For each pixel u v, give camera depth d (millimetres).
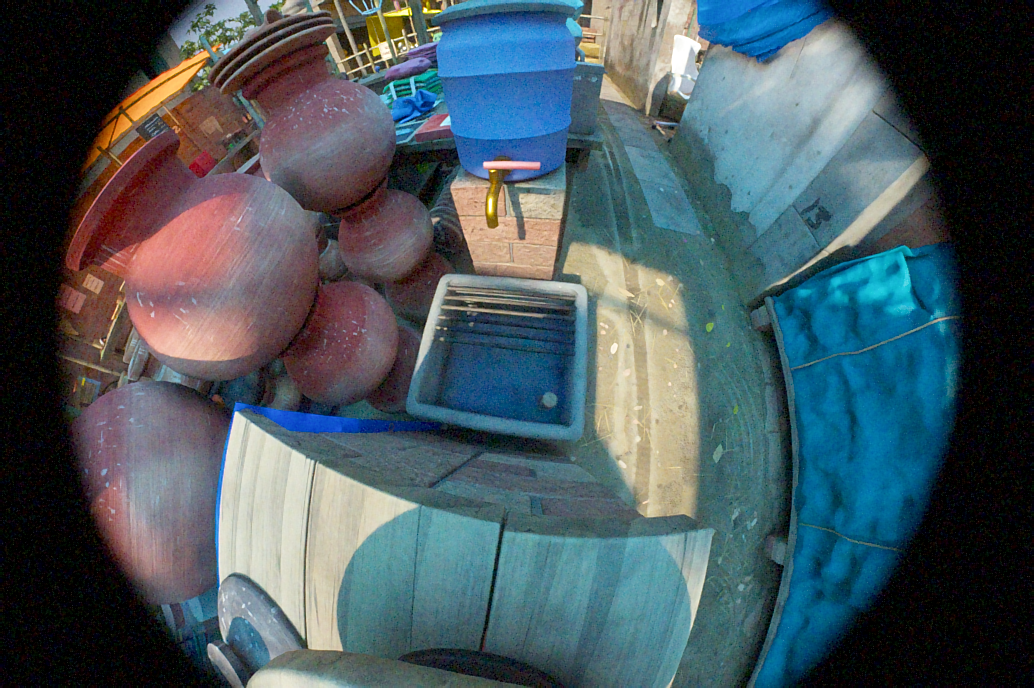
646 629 66
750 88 581
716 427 767
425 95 566
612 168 1493
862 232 298
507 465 329
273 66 135
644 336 961
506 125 261
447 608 83
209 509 106
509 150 299
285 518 102
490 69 188
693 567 80
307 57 163
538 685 51
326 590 82
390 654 64
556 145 312
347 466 135
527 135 276
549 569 92
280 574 82
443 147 500
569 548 97
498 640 73
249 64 103
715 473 689
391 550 99
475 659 63
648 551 90
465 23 144
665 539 91
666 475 725
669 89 1405
